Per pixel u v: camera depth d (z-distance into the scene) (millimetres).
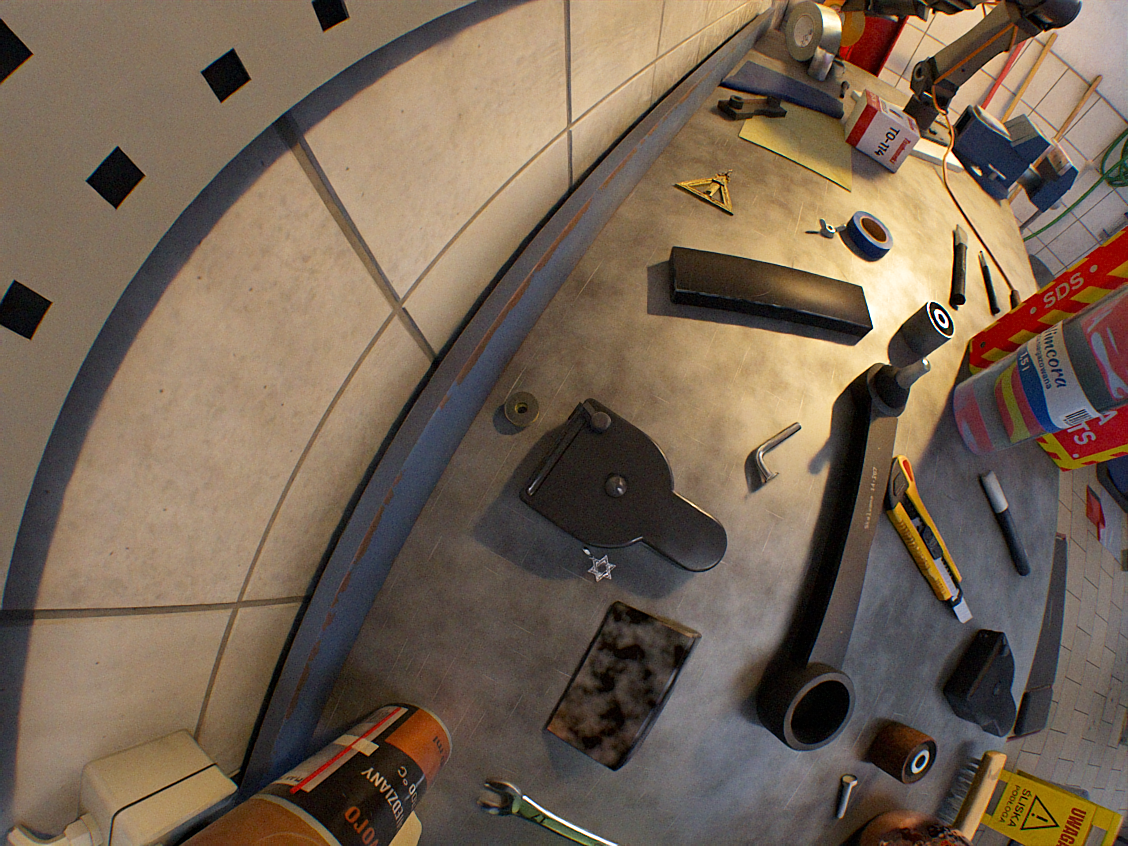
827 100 473
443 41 116
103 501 72
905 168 423
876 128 370
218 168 63
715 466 285
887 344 317
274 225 107
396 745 171
